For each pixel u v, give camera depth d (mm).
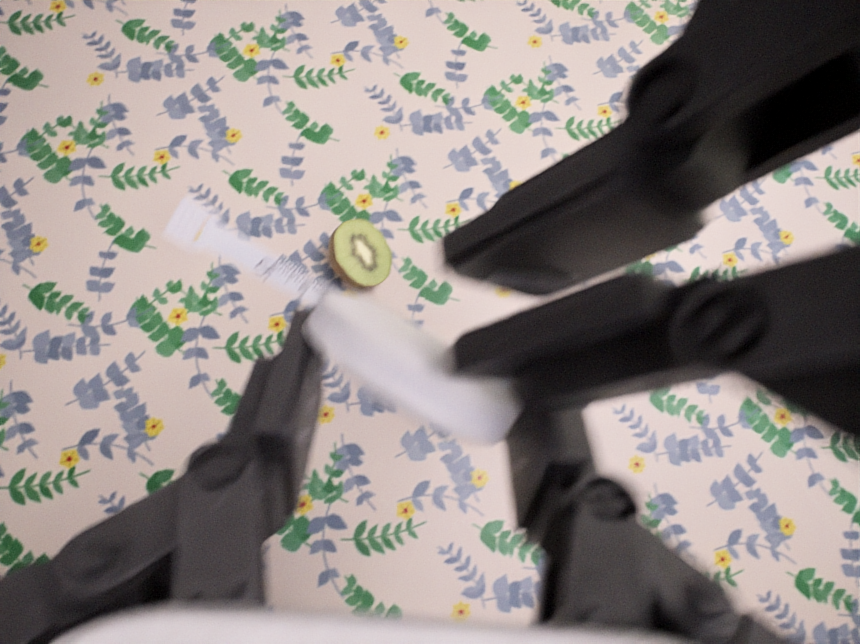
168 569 89
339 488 442
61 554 84
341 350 107
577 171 80
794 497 473
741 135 80
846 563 464
